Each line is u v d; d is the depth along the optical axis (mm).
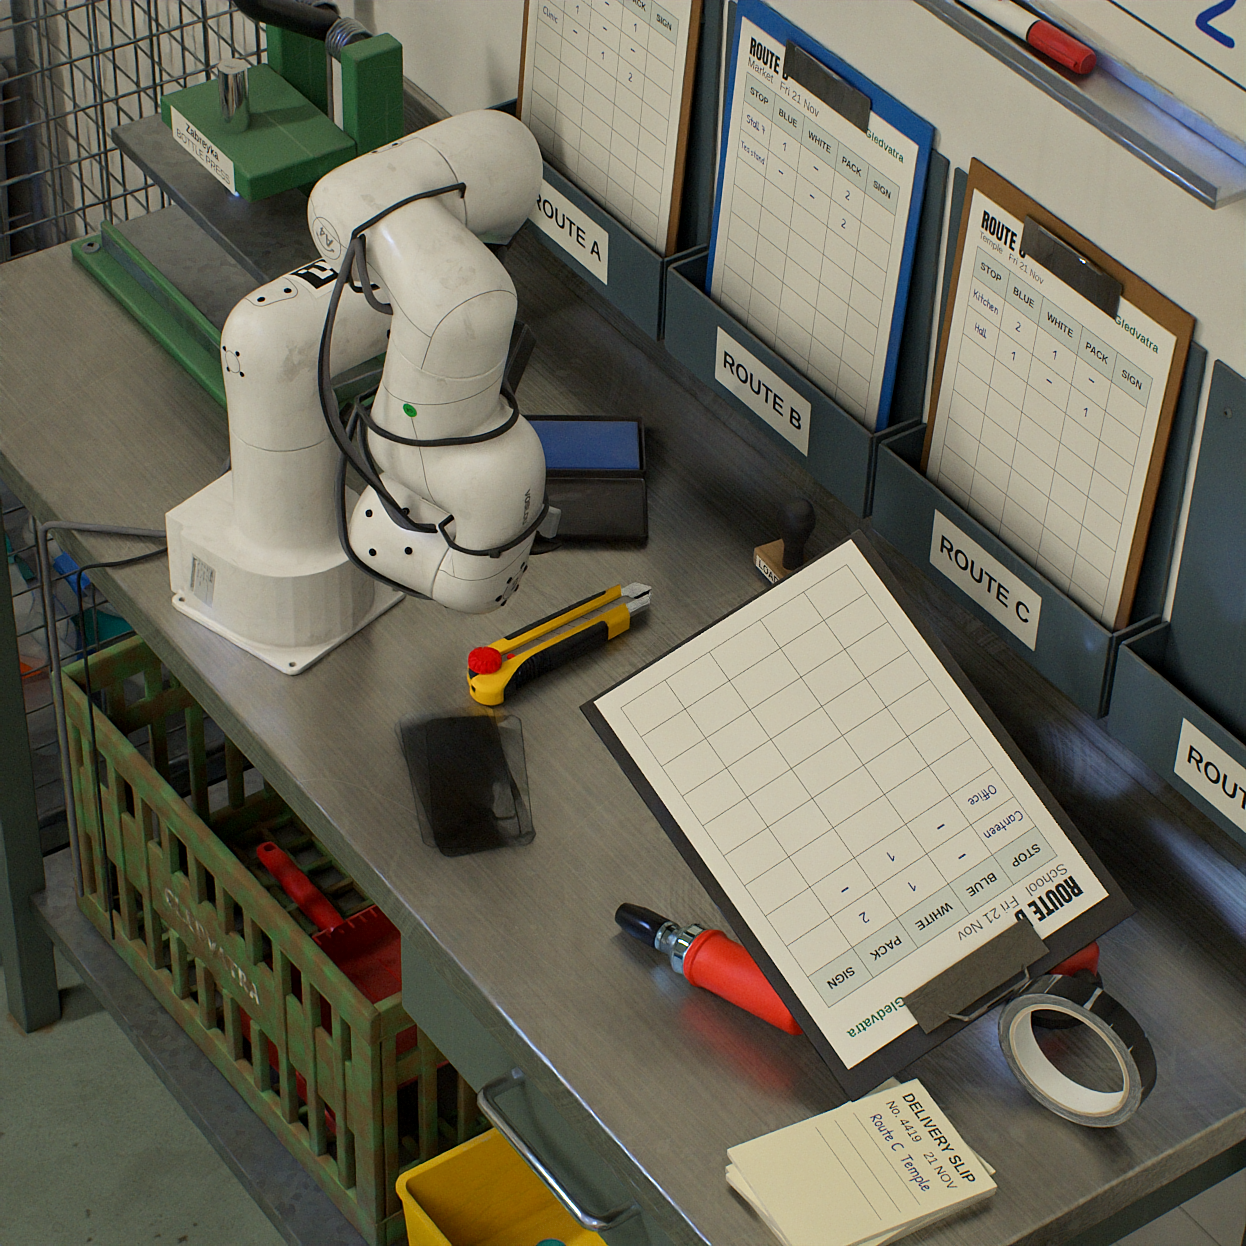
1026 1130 2222
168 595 2604
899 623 2318
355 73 2694
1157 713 2360
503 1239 2993
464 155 2271
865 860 2266
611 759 2479
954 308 2451
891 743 2292
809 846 2268
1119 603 2400
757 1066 2258
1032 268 2363
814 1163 2176
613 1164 2222
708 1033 2279
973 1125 2224
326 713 2508
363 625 2580
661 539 2672
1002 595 2467
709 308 2668
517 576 2390
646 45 2676
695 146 2688
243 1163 3056
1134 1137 2220
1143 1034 2170
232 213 2763
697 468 2741
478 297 2207
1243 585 2303
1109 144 2261
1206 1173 2400
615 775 2466
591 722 2291
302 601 2525
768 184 2596
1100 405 2348
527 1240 2994
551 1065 2254
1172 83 2161
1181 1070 2266
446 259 2210
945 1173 2173
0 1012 3435
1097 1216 2203
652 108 2696
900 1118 2207
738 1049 2269
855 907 2256
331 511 2519
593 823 2428
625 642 2578
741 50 2571
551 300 2911
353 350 2443
